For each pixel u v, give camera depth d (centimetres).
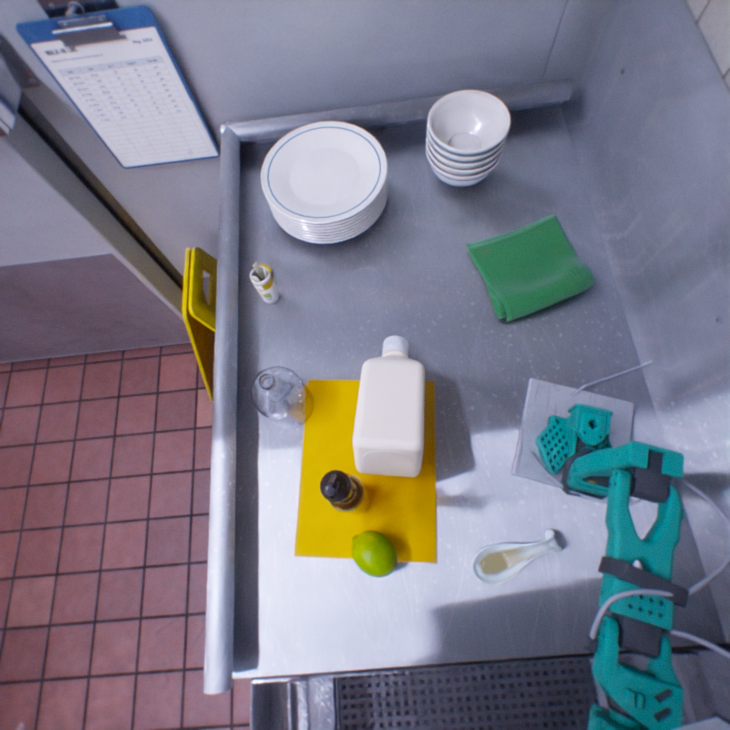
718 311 58.7
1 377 180.5
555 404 71.5
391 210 87.8
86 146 100.4
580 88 88.6
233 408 71.6
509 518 67.6
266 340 80.6
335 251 85.7
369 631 64.1
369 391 64.5
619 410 70.4
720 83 60.5
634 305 75.7
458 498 69.1
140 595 149.2
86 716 138.9
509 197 86.5
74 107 91.4
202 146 100.3
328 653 63.6
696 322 63.0
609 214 81.3
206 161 106.9
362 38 83.1
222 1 75.6
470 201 87.0
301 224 79.9
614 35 75.4
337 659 63.3
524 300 76.1
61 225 108.7
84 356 180.6
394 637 63.6
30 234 110.8
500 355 76.2
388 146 93.1
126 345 174.4
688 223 62.5
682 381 67.3
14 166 91.4
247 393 77.6
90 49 79.2
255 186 92.4
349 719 72.2
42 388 177.4
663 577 41.2
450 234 84.9
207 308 119.7
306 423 74.8
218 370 72.9
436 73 90.7
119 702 139.4
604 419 63.1
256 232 88.6
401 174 90.4
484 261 81.3
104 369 178.0
